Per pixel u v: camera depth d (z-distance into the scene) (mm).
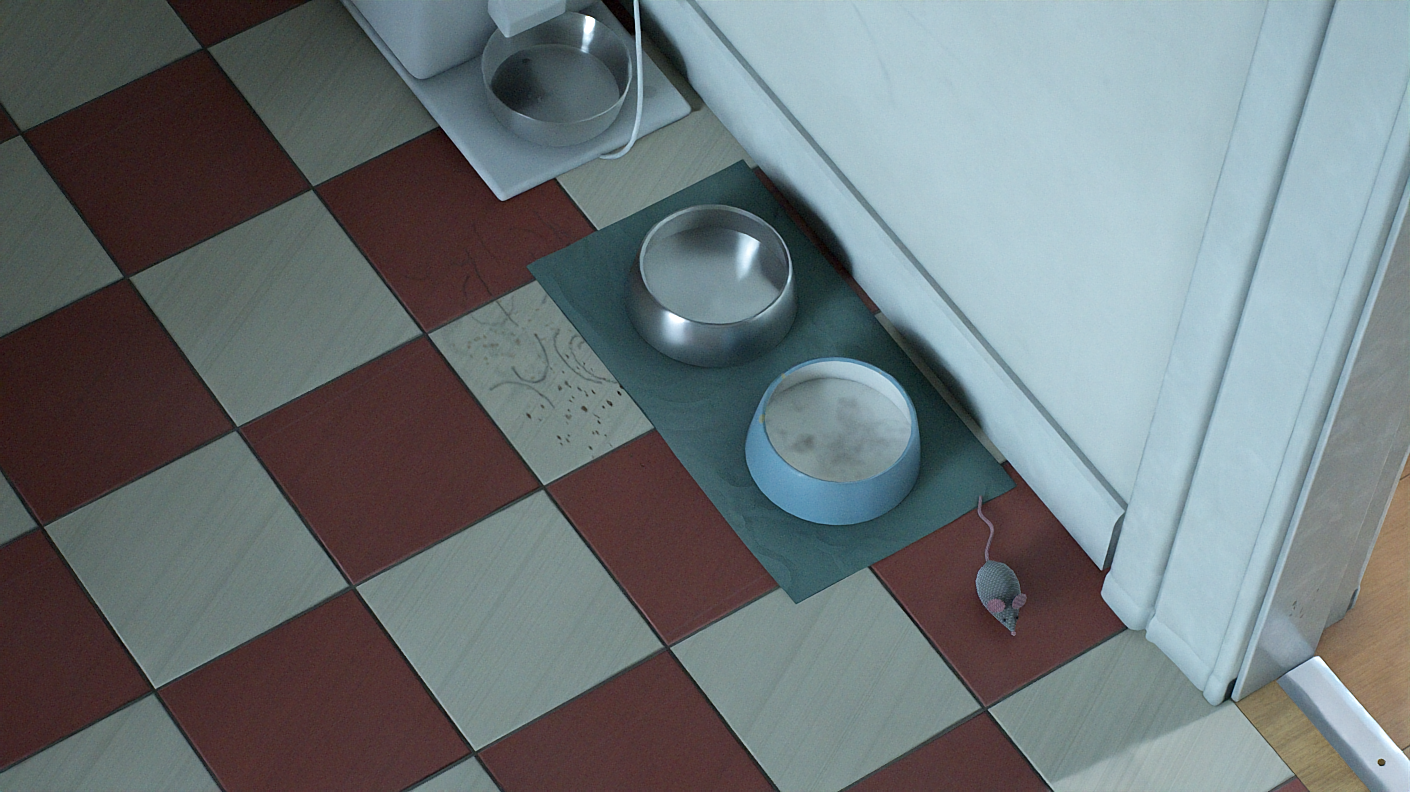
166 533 3084
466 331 3207
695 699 3029
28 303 3197
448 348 3196
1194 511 2927
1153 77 2723
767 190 3302
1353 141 2518
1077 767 3015
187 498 3103
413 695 3016
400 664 3031
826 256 3269
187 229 3247
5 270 3213
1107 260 2901
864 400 3173
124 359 3172
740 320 3210
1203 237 2715
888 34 3034
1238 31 2601
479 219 3269
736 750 3006
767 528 3114
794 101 3233
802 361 3206
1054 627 3083
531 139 3287
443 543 3093
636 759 2997
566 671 3036
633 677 3036
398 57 3320
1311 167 2572
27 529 3078
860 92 3122
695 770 2995
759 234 3243
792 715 3026
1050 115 2873
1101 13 2743
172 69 3338
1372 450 2817
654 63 3360
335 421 3151
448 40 3289
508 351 3198
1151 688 3058
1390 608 3110
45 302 3198
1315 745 3038
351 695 3013
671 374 3191
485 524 3105
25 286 3206
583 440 3154
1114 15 2729
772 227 3222
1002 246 3035
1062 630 3082
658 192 3296
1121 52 2744
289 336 3193
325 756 2983
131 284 3215
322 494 3112
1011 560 3115
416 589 3069
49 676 3007
